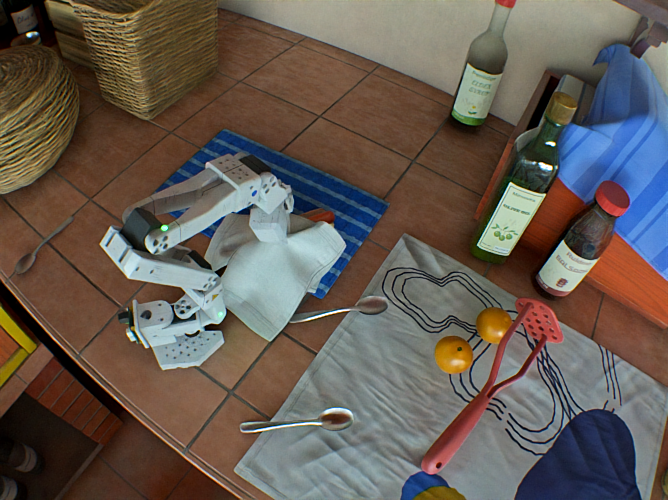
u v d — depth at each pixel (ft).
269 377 1.894
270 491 1.615
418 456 1.742
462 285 2.241
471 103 2.720
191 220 1.355
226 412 1.786
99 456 4.469
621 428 1.835
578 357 2.050
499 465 1.732
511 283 2.276
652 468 1.715
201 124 2.763
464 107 2.767
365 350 2.002
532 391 1.937
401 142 2.812
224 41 3.369
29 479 4.036
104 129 2.690
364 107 2.985
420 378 1.945
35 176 2.331
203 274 1.585
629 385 1.969
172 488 4.399
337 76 3.173
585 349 2.078
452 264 2.310
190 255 1.667
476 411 1.749
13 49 2.296
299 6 3.325
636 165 1.804
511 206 1.981
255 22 3.583
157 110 2.758
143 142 2.639
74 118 2.410
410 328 2.083
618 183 1.873
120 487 4.304
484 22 2.653
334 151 2.709
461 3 2.644
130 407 1.747
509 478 1.698
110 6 2.147
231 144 2.657
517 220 2.032
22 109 1.993
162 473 4.482
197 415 1.764
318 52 3.357
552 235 2.261
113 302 2.020
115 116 2.769
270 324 2.023
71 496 4.130
